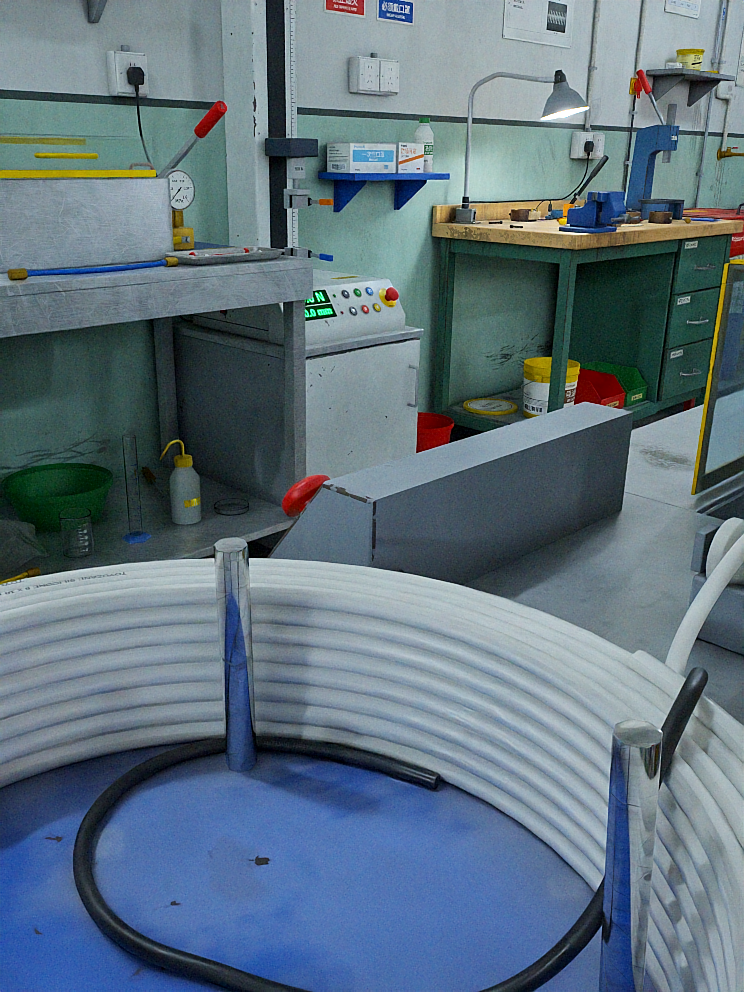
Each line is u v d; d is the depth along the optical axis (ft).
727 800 0.912
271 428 7.871
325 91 9.202
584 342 12.516
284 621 1.343
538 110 11.653
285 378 7.288
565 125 12.127
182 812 1.273
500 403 11.654
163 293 6.131
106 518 7.585
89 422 8.276
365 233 10.079
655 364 11.871
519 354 12.712
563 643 1.205
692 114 14.356
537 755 1.196
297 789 1.323
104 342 8.179
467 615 1.270
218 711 1.398
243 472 8.305
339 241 9.841
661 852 0.987
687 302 11.799
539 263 12.501
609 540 2.371
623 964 0.912
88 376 8.153
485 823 1.262
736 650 1.834
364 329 8.162
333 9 9.002
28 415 7.847
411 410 8.746
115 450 8.541
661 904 0.983
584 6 11.774
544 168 12.043
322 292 7.934
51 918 1.094
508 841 1.230
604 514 2.512
